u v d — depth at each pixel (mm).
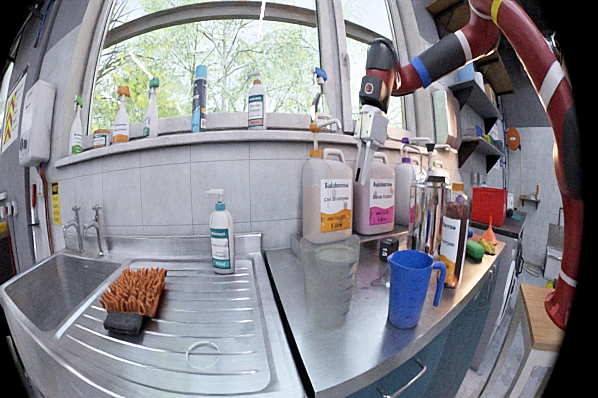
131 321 287
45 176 456
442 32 1053
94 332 226
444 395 475
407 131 1125
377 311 388
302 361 296
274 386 239
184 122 821
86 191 581
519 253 742
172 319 367
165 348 280
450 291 372
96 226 546
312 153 707
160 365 239
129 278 409
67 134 547
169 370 234
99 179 603
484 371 579
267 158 789
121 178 639
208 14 1088
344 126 1008
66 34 389
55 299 354
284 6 1187
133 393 159
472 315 424
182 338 319
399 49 1108
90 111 685
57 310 349
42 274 291
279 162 802
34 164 353
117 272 490
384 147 893
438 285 307
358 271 591
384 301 418
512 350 478
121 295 331
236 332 363
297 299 472
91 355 173
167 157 691
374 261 648
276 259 721
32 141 284
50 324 267
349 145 872
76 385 107
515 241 636
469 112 1193
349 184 706
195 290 497
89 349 181
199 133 691
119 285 357
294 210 831
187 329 347
